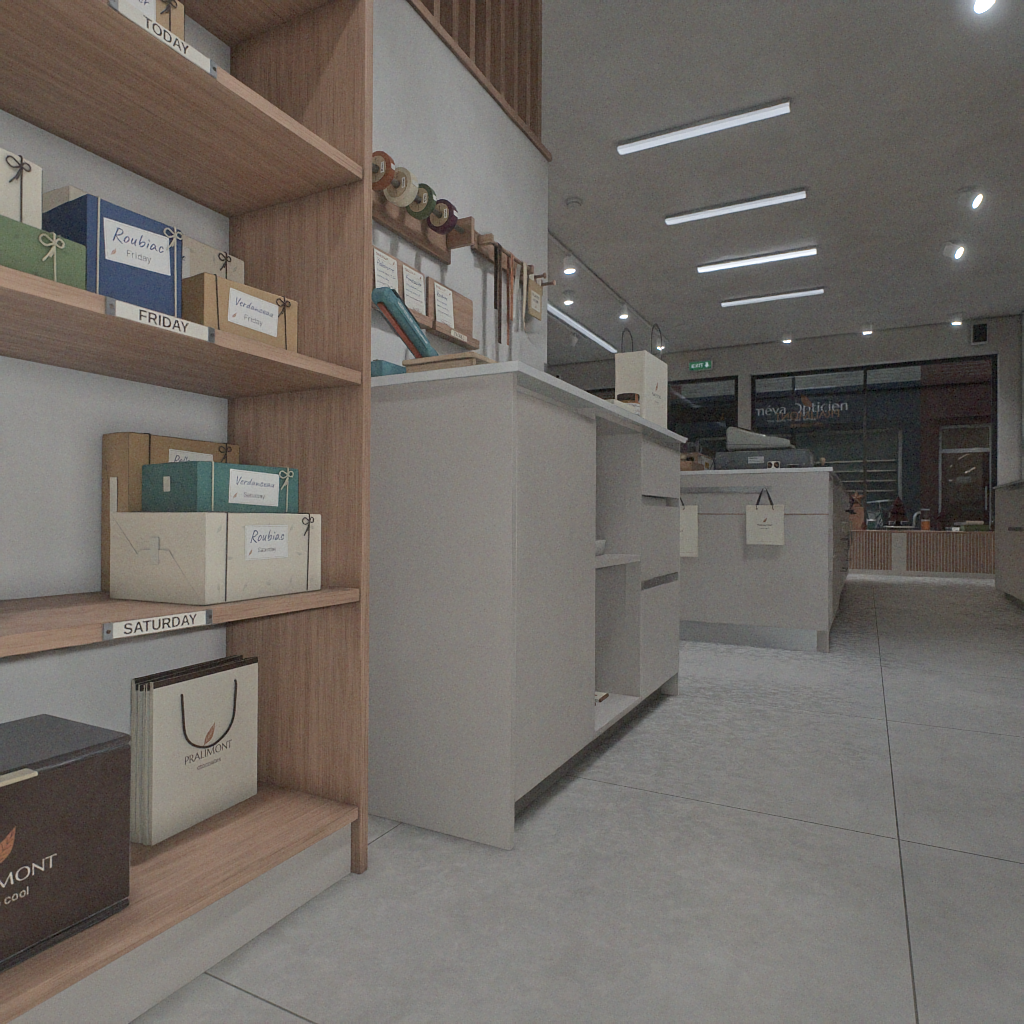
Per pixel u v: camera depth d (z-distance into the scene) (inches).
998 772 66.46
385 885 45.33
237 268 49.01
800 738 76.52
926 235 221.55
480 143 88.88
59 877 31.38
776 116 156.88
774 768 67.19
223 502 39.82
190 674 43.34
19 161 30.51
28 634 28.26
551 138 166.46
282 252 50.40
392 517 55.41
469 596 51.97
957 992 35.34
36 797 30.50
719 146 169.59
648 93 148.70
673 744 74.22
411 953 38.25
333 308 48.06
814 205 200.97
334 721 47.75
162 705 41.47
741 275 258.62
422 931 40.30
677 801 59.16
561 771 64.59
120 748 34.01
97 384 44.04
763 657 121.84
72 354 38.69
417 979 36.10
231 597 38.72
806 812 57.08
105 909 33.42
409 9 75.03
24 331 33.95
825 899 43.96
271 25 50.70
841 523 190.98
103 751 33.33
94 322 32.31
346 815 45.62
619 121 159.20
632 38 131.75
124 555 39.77
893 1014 33.73
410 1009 33.88
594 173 183.15
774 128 161.68
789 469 129.37
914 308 297.39
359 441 46.89
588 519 64.18
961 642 138.20
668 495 90.11
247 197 49.60
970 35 130.41
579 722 62.30
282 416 50.28
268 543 41.26
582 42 132.94
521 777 51.83
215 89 37.12
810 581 127.61
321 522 48.44
